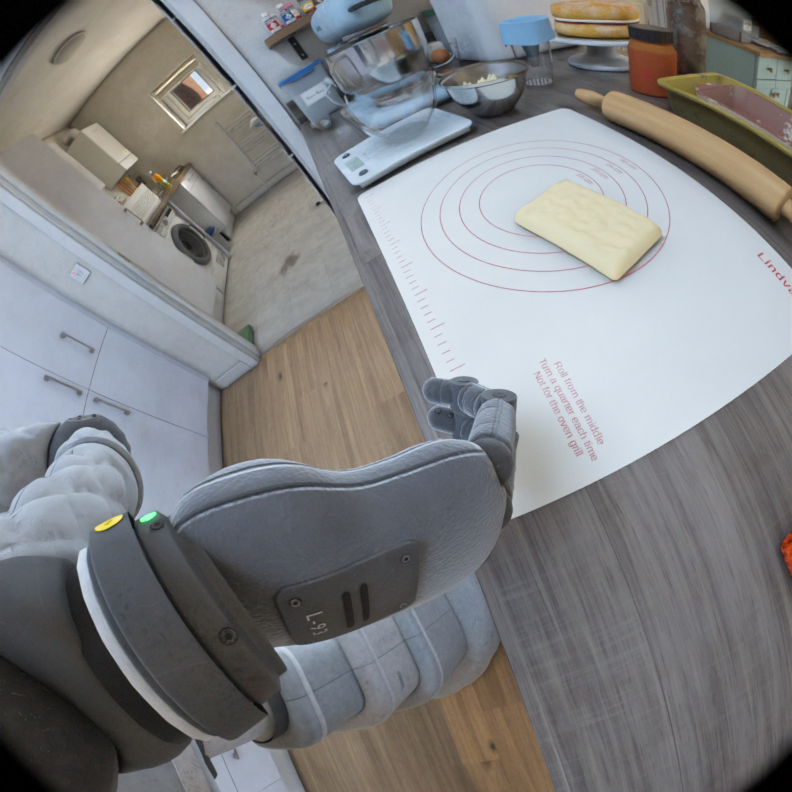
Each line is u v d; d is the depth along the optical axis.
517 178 0.328
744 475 0.145
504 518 0.111
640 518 0.175
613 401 0.209
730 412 0.163
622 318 0.224
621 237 0.224
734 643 0.105
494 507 0.098
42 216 0.644
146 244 1.634
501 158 0.355
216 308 2.286
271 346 1.876
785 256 0.155
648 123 0.239
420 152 0.422
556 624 0.173
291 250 2.237
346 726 0.422
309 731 0.312
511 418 0.127
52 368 0.851
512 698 0.770
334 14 0.299
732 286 0.182
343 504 0.075
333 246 2.007
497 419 0.121
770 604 0.100
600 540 0.182
